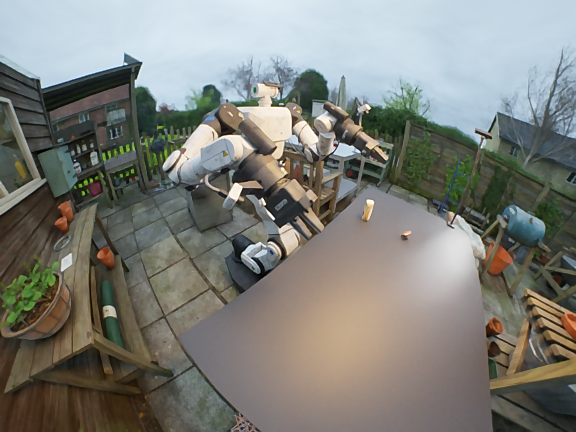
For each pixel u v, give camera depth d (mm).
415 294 472
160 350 790
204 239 1865
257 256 1224
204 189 1766
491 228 1257
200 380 687
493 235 1896
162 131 11473
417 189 3283
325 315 449
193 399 558
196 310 1146
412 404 170
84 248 552
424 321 374
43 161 479
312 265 618
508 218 956
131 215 2155
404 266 593
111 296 759
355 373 288
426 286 492
